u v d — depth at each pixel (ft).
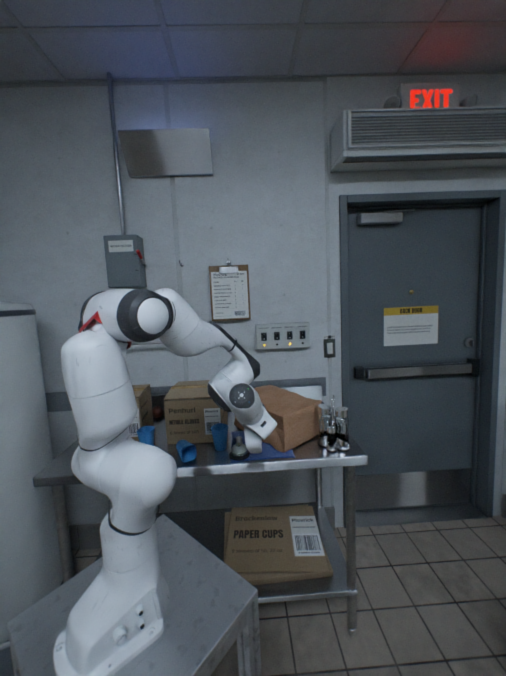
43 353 5.411
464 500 6.442
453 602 4.471
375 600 4.551
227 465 3.574
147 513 1.826
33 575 4.213
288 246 5.386
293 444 3.849
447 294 5.946
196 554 2.469
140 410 4.144
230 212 5.281
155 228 5.258
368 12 3.982
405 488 6.355
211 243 5.325
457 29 4.304
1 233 5.162
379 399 6.123
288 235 5.365
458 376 6.140
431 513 6.258
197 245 5.319
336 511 5.983
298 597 3.945
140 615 1.825
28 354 4.258
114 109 5.026
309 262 5.432
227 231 5.314
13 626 1.972
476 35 4.421
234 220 5.299
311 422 4.072
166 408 4.095
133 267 4.993
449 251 5.855
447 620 4.229
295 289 5.474
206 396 4.104
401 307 5.934
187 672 1.684
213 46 4.400
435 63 4.928
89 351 1.612
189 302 5.420
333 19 4.059
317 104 5.149
